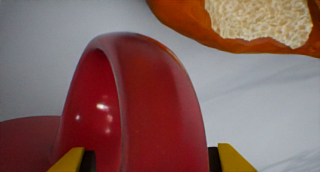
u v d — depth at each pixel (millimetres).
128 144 123
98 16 241
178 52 260
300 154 314
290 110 294
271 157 310
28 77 250
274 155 309
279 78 281
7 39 237
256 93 283
